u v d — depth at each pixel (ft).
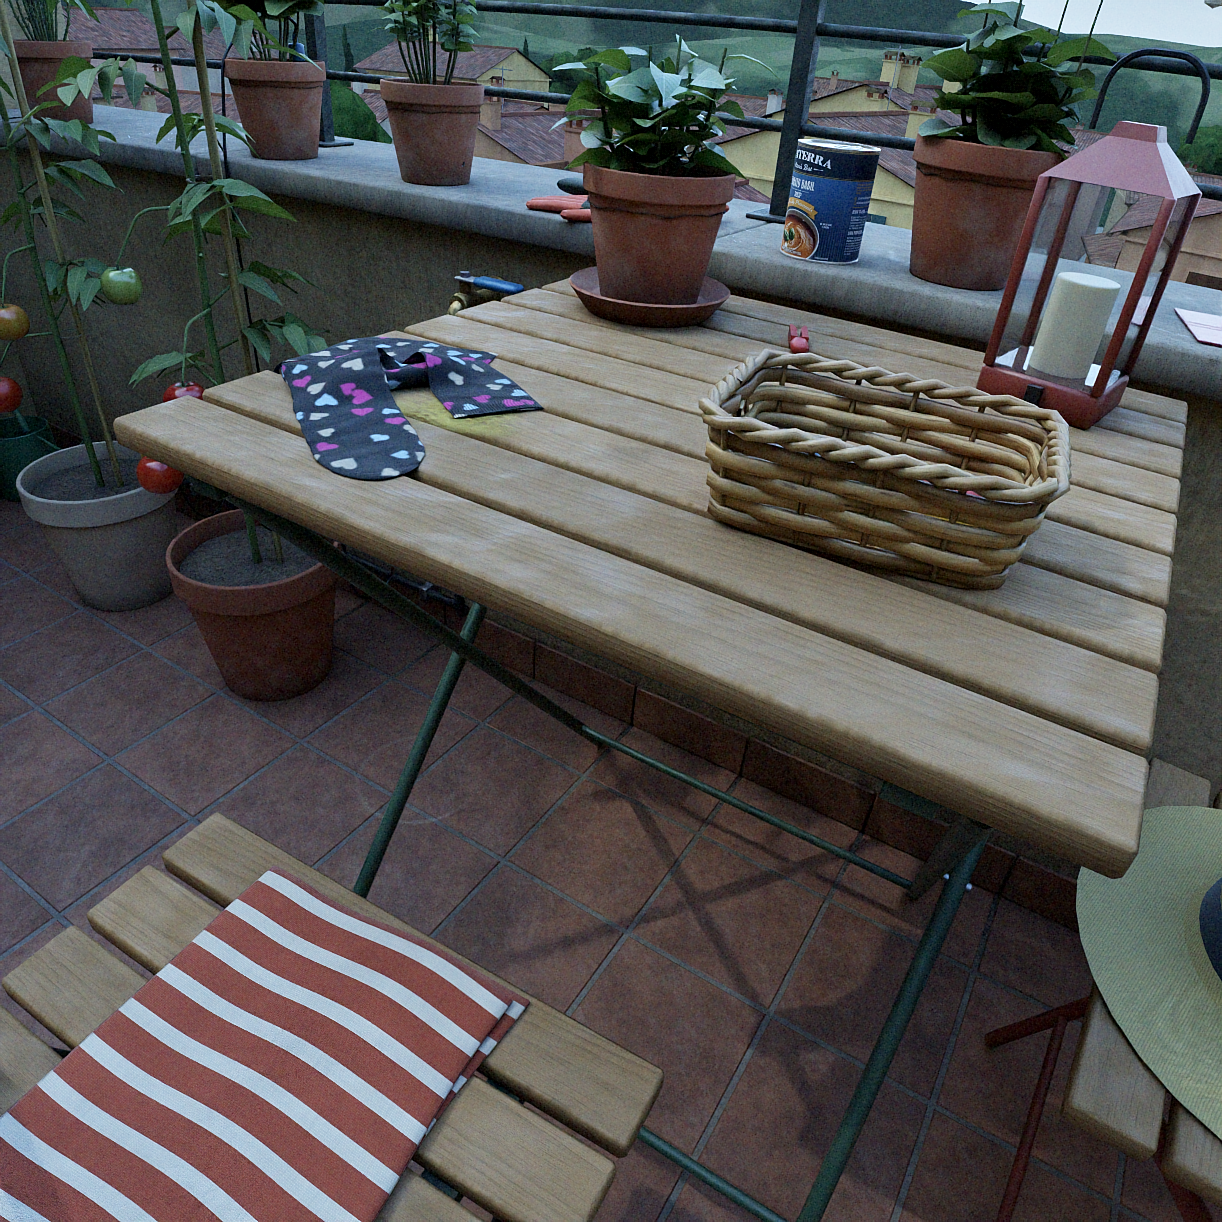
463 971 1.745
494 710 4.658
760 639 1.296
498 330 2.478
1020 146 2.555
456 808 4.063
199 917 1.824
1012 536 1.366
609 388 2.168
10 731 4.248
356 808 4.017
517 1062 1.620
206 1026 1.613
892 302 2.834
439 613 5.072
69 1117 1.449
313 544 2.187
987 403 1.629
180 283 4.994
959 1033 3.283
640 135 2.321
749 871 3.876
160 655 4.841
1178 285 3.253
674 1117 2.957
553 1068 1.615
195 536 4.462
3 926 3.354
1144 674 1.290
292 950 1.755
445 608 5.049
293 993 1.682
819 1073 3.120
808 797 4.185
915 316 2.816
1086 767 1.108
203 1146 1.436
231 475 1.646
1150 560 1.598
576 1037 1.670
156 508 4.874
